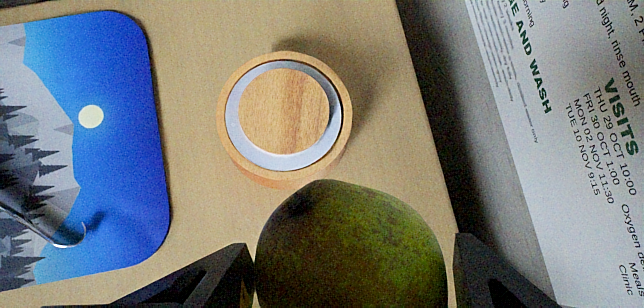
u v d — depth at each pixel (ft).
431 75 1.325
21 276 0.913
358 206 0.402
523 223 0.966
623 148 0.636
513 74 0.880
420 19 1.320
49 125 0.975
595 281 0.760
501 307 0.393
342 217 0.392
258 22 1.047
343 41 1.044
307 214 0.405
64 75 0.998
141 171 0.961
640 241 0.641
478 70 1.026
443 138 1.334
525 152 0.896
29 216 0.936
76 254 0.924
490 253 0.402
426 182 0.985
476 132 1.103
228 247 0.442
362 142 0.999
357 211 0.397
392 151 0.997
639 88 0.587
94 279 0.926
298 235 0.393
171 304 0.303
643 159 0.605
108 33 1.020
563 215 0.812
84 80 0.997
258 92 0.880
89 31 1.019
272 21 1.049
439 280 0.413
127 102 0.990
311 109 0.877
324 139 0.890
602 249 0.726
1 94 0.985
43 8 1.039
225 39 1.037
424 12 1.278
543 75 0.785
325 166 0.880
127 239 0.933
